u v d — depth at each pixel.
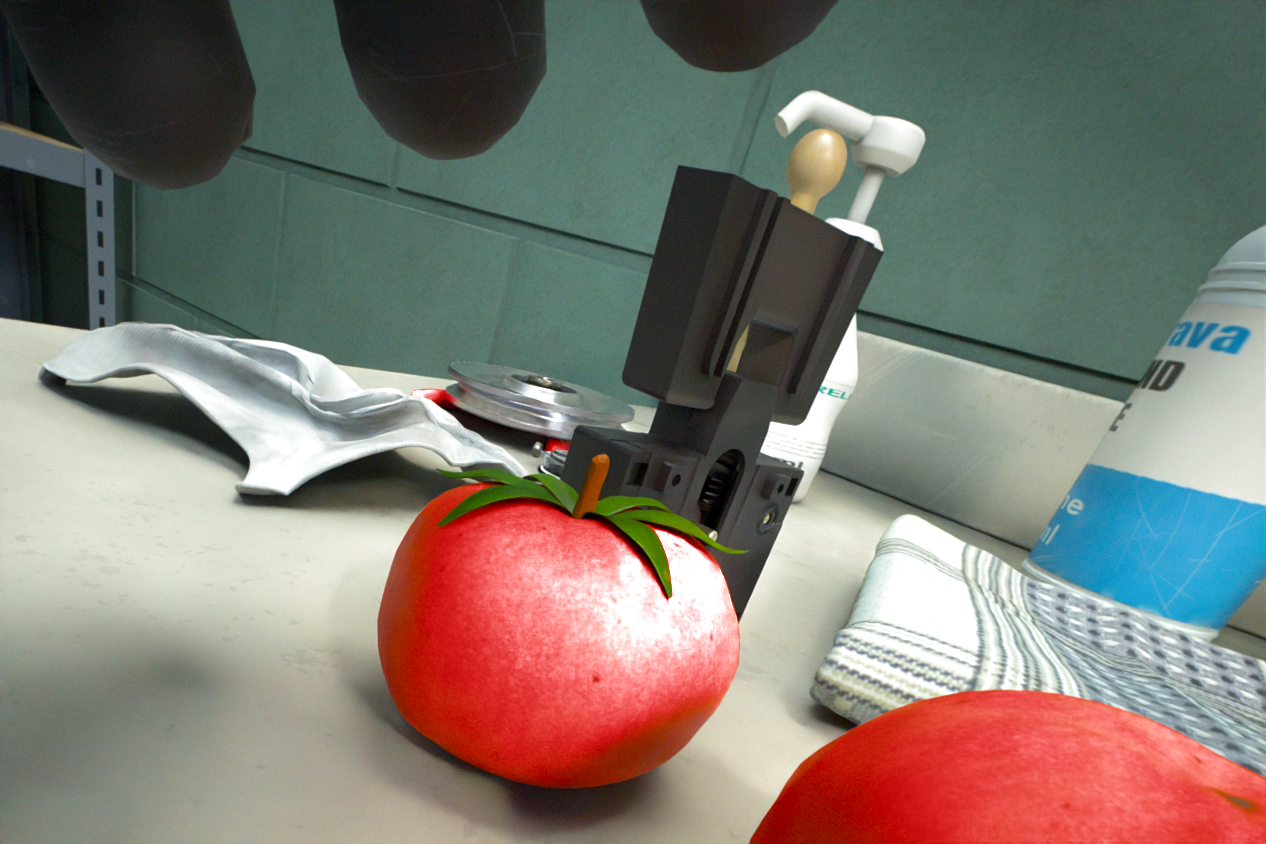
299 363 0.250
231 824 0.104
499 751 0.111
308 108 0.882
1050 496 0.488
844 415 0.558
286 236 0.960
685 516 0.164
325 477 0.247
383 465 0.276
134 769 0.109
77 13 0.079
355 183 0.865
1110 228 0.458
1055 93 0.462
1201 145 0.428
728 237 0.132
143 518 0.183
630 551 0.105
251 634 0.149
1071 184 0.465
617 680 0.103
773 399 0.161
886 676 0.168
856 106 0.529
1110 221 0.458
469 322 0.795
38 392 0.245
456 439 0.248
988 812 0.057
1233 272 0.298
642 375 0.147
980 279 0.504
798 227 0.141
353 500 0.234
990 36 0.475
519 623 0.102
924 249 0.521
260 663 0.141
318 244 0.923
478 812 0.121
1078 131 0.459
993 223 0.494
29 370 0.263
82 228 1.311
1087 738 0.063
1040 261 0.482
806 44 0.540
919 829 0.059
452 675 0.107
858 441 0.556
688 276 0.135
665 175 0.626
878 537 0.407
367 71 0.090
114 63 0.082
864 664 0.170
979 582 0.251
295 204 0.935
